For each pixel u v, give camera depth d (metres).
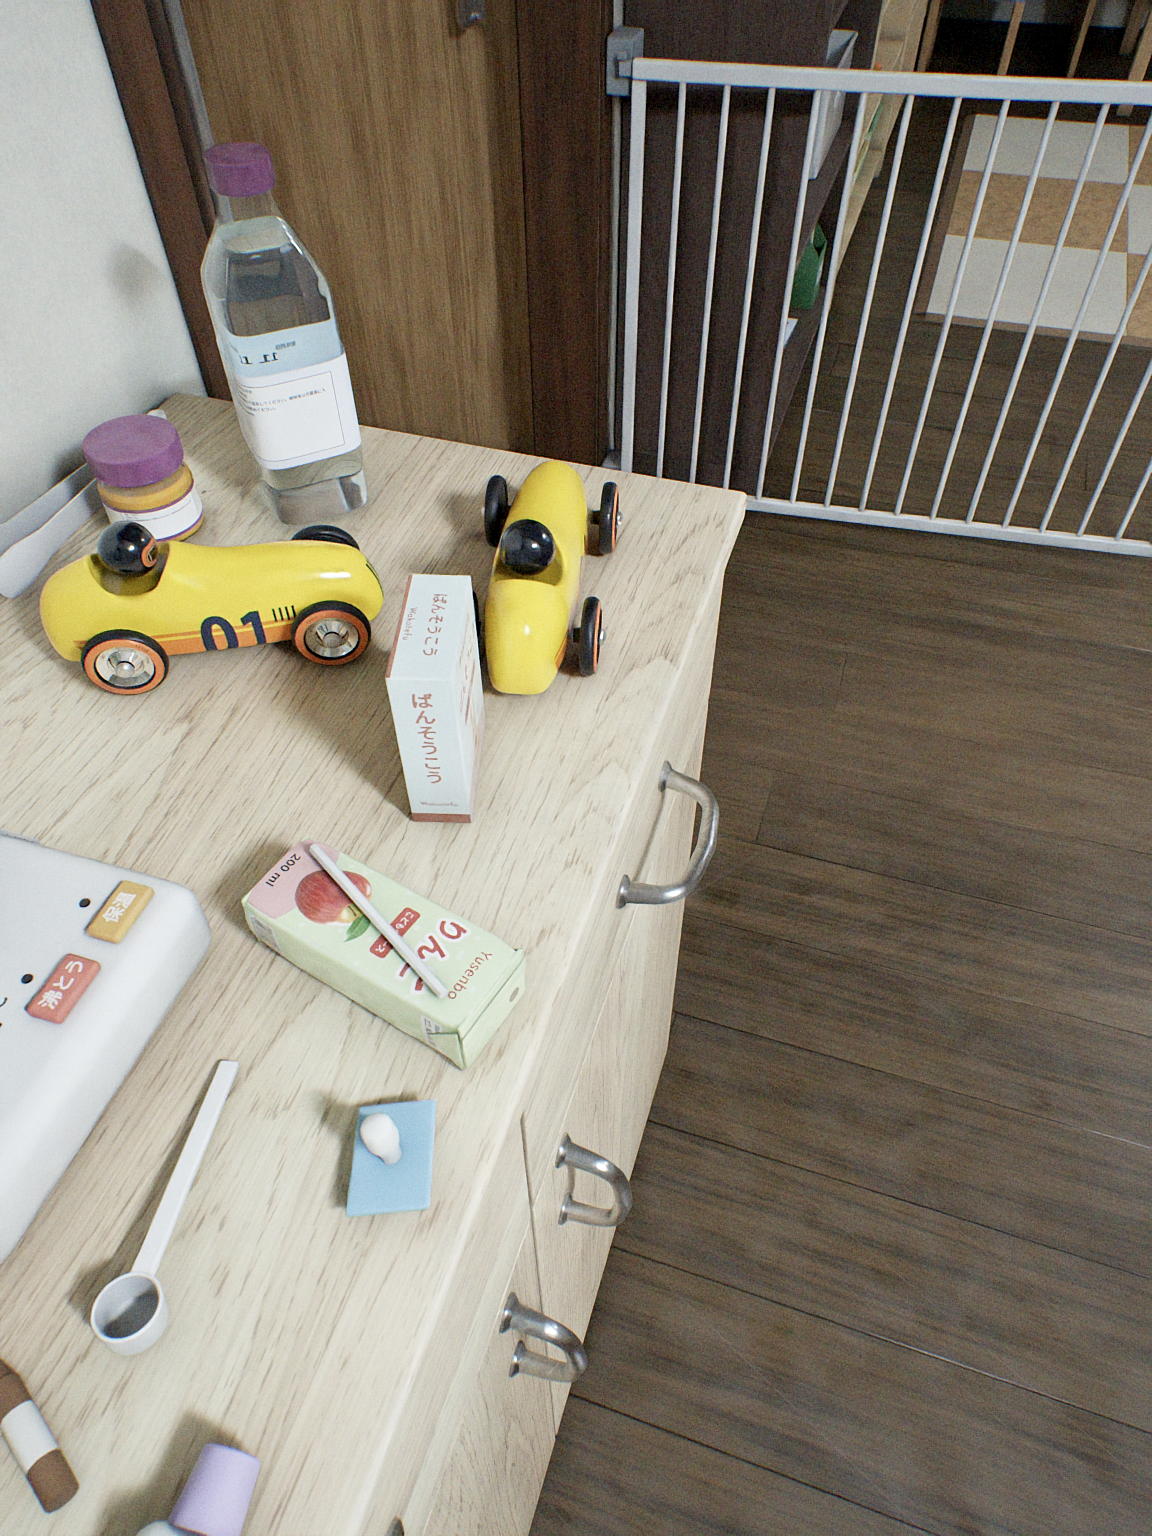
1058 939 1.475
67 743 0.581
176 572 0.579
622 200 1.809
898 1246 1.215
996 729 1.733
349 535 0.641
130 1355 0.386
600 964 0.632
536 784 0.558
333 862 0.475
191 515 0.687
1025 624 1.898
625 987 0.773
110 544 0.564
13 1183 0.392
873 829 1.603
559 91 1.611
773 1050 1.371
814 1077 1.347
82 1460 0.366
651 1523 1.052
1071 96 1.467
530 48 1.583
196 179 0.866
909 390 2.415
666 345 1.846
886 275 2.781
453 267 1.983
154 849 0.533
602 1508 1.060
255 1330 0.390
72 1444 0.369
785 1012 1.406
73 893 0.461
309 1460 0.364
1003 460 2.230
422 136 1.833
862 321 1.744
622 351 2.002
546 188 1.716
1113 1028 1.388
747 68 1.525
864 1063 1.359
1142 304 2.635
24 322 0.678
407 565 0.678
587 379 1.933
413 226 1.951
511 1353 0.645
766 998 1.420
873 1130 1.302
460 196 1.885
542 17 1.550
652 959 0.908
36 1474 0.354
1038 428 1.809
